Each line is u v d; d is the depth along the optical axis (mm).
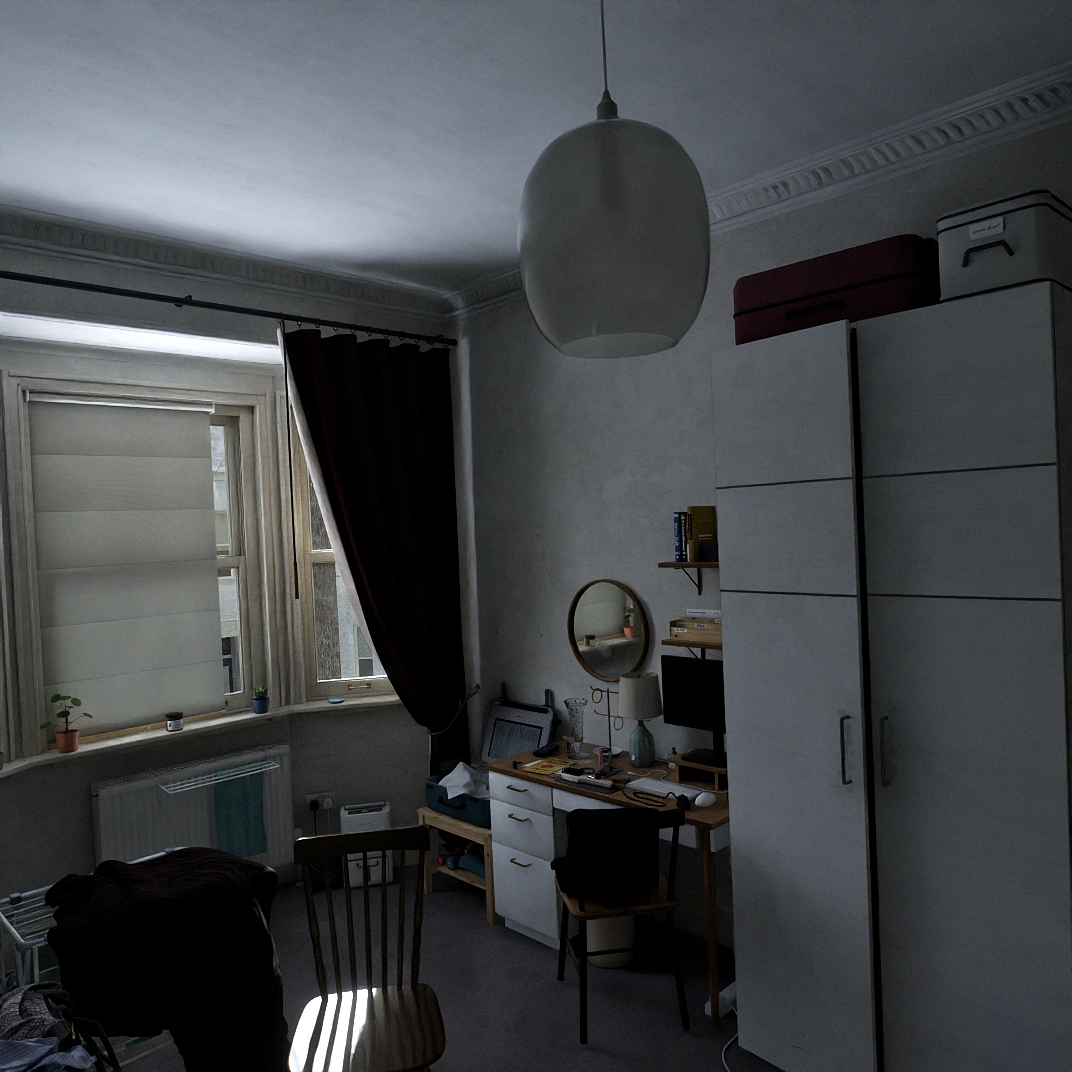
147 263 3527
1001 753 2189
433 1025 2286
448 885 4238
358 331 4282
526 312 4226
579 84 2399
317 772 4432
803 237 3150
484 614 4560
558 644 4167
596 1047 2872
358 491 4138
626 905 2954
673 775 3449
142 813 3743
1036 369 2092
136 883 2451
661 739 3734
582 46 2206
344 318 4225
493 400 4432
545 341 4140
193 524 4096
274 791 4191
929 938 2342
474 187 3098
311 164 2839
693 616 3497
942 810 2302
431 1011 2353
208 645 4133
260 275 3865
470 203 3250
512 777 3626
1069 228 2254
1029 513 2118
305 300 4074
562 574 4127
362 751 4479
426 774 4549
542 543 4217
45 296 3276
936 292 2388
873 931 2526
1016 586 2146
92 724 3753
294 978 3409
